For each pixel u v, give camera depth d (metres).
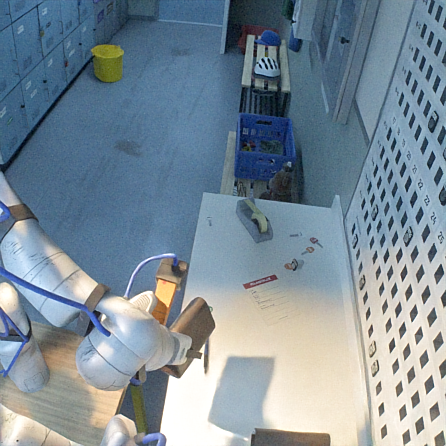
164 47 4.708
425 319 0.648
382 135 0.962
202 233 1.361
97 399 0.999
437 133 0.682
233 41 5.020
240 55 4.712
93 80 3.991
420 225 0.715
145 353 0.475
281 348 1.088
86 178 2.919
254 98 3.974
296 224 1.431
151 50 4.618
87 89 3.850
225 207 1.460
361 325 0.947
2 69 2.540
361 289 0.979
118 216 2.679
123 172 3.001
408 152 0.801
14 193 0.498
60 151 3.120
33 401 0.970
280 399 0.985
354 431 0.935
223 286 1.218
